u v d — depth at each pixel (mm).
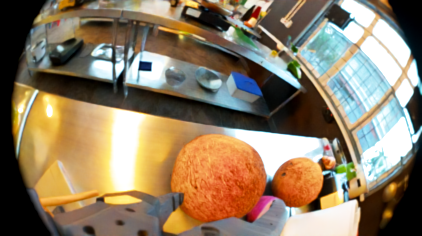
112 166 136
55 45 458
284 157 334
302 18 1371
